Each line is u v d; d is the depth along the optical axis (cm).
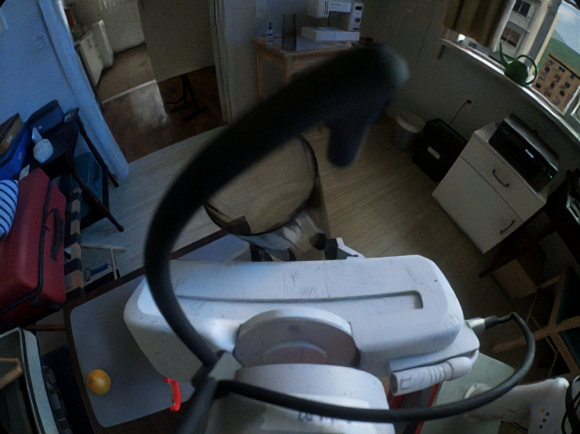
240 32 117.6
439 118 145.7
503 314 100.9
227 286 13.1
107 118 195.3
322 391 5.6
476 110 121.8
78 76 81.2
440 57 123.7
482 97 113.1
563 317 53.3
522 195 83.9
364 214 138.5
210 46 239.9
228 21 107.1
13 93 57.9
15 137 60.1
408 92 165.9
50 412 21.8
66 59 69.2
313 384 5.8
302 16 126.2
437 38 117.9
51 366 35.1
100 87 249.8
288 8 117.2
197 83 232.6
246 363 10.6
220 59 134.1
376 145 178.5
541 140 77.4
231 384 5.7
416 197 149.3
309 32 116.6
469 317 101.8
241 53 129.9
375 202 144.4
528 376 75.1
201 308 11.6
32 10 38.2
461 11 75.9
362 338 9.3
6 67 46.2
